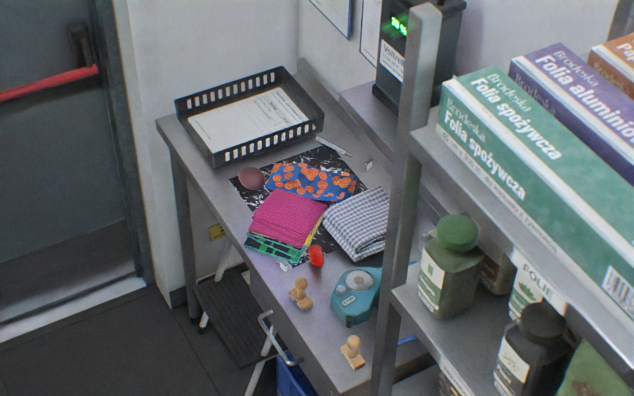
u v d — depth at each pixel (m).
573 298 1.206
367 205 2.353
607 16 1.623
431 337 1.619
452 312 1.635
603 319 1.183
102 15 2.603
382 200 2.372
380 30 1.969
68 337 3.246
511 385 1.486
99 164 3.022
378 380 1.899
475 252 1.585
